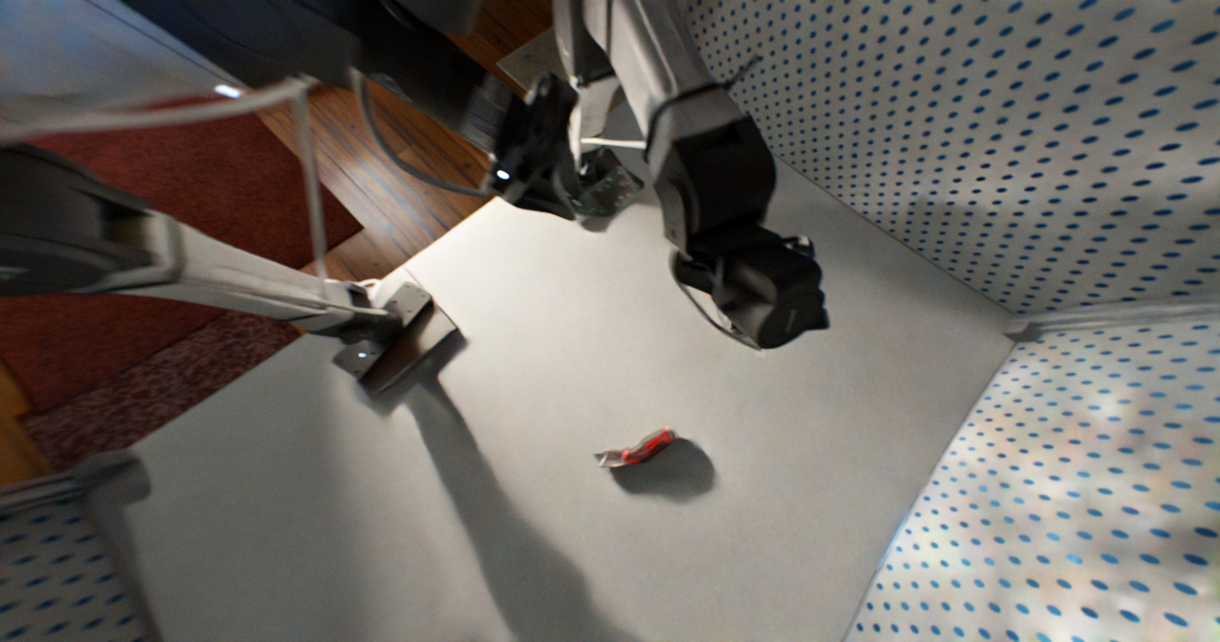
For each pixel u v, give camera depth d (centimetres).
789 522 51.6
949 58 46.8
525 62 177.1
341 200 146.3
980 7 42.8
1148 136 42.2
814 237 68.2
